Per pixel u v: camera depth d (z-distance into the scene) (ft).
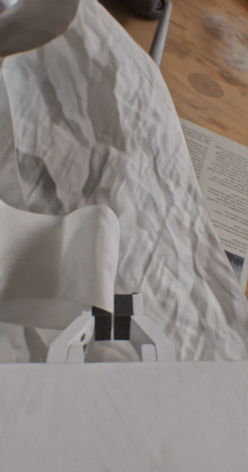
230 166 0.907
